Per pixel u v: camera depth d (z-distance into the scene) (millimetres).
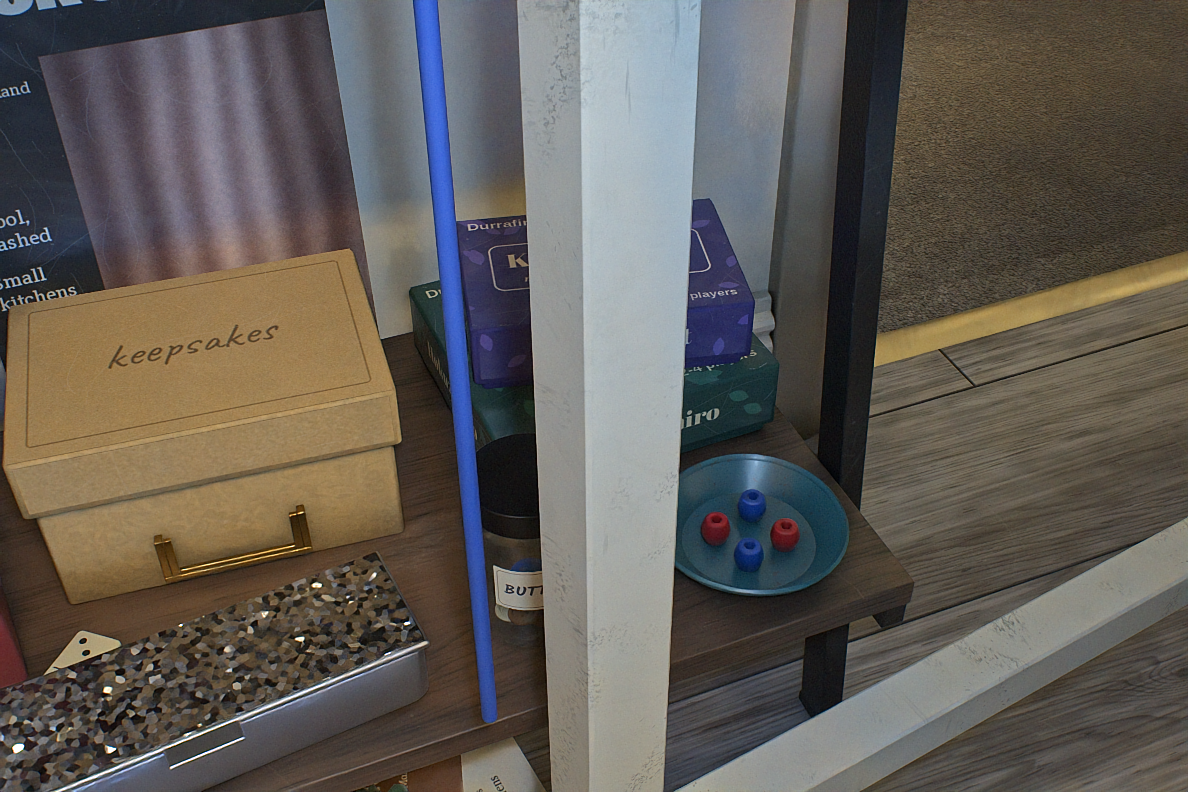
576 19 296
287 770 595
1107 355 1137
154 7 667
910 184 1347
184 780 575
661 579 430
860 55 606
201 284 705
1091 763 830
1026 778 822
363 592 619
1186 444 1052
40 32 653
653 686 464
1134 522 987
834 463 734
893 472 1029
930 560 959
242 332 674
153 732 561
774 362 733
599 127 312
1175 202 1320
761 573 677
